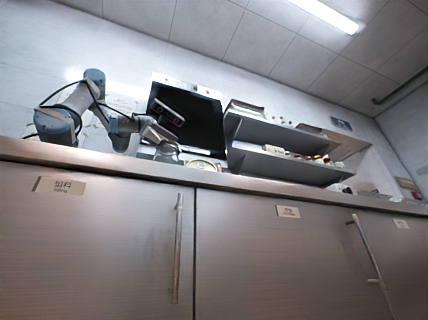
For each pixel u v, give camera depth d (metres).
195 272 0.416
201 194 0.513
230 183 0.540
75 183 0.416
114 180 0.449
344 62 2.313
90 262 0.359
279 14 1.882
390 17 1.936
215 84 1.985
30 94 1.219
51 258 0.342
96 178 0.437
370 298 0.542
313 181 1.716
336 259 0.566
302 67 2.350
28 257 0.332
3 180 0.373
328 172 1.590
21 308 0.301
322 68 2.368
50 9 1.663
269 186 0.586
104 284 0.350
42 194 0.385
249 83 2.237
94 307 0.331
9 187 0.371
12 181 0.378
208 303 0.394
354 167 3.261
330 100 2.786
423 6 1.863
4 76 1.216
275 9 1.846
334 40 2.099
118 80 1.541
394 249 0.680
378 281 0.543
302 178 1.660
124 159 0.462
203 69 2.042
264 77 2.442
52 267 0.337
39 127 0.560
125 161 0.461
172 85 1.362
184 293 0.388
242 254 0.472
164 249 0.415
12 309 0.297
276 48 2.152
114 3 1.767
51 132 0.574
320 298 0.488
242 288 0.432
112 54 1.663
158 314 0.357
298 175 1.613
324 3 1.820
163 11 1.830
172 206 0.469
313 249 0.555
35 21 1.534
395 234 0.724
